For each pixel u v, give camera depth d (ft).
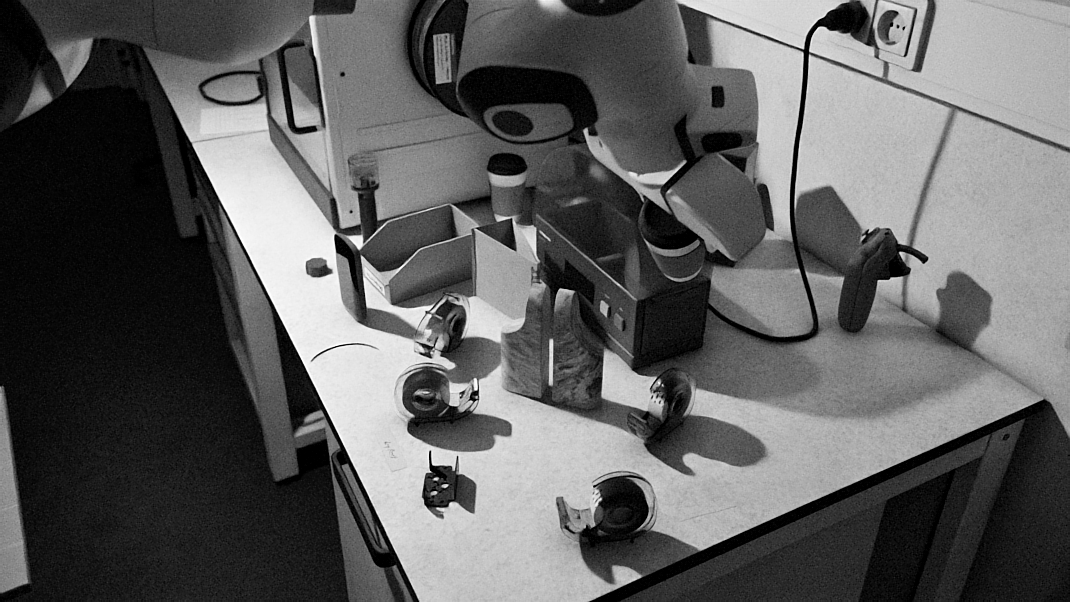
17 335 9.039
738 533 2.898
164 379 8.416
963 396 3.513
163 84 6.669
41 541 6.729
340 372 3.631
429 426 3.341
